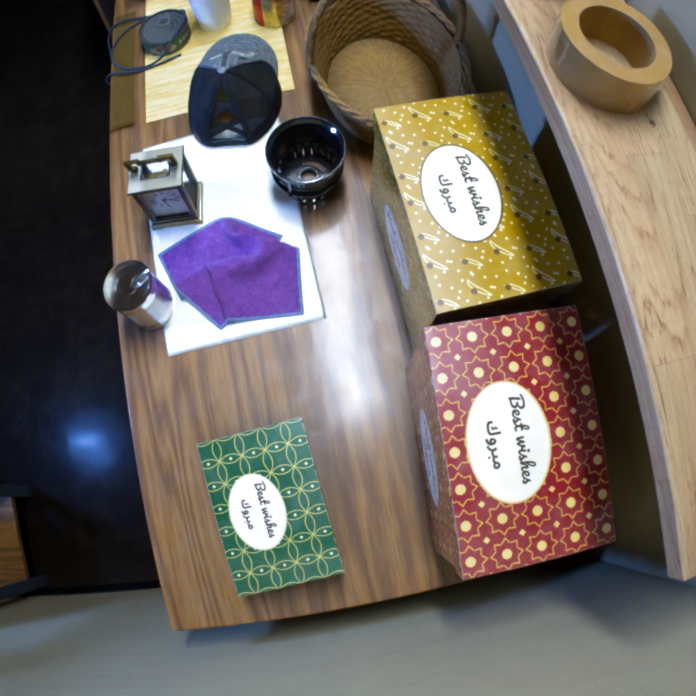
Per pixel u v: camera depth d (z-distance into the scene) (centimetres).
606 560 82.6
